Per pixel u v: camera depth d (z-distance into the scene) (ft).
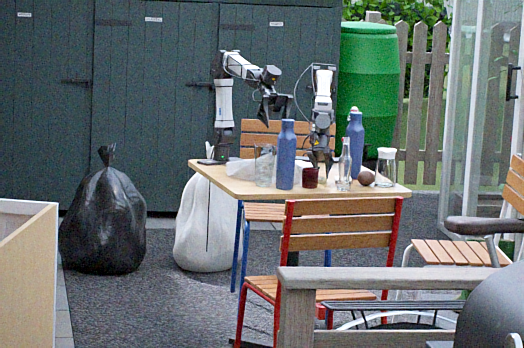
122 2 26.103
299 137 21.626
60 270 23.033
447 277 11.210
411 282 11.118
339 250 25.335
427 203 29.783
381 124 28.721
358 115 18.626
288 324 11.083
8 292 12.758
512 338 8.649
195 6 26.339
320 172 19.135
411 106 30.521
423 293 22.788
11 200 14.287
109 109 26.420
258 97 26.845
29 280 13.440
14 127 26.191
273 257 24.591
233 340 19.538
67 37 26.054
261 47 26.681
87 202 22.763
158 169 26.778
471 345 9.364
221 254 23.243
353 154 18.676
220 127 19.222
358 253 25.188
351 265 24.323
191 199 23.309
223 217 23.220
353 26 28.480
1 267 12.481
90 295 21.691
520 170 19.189
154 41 26.330
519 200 18.939
